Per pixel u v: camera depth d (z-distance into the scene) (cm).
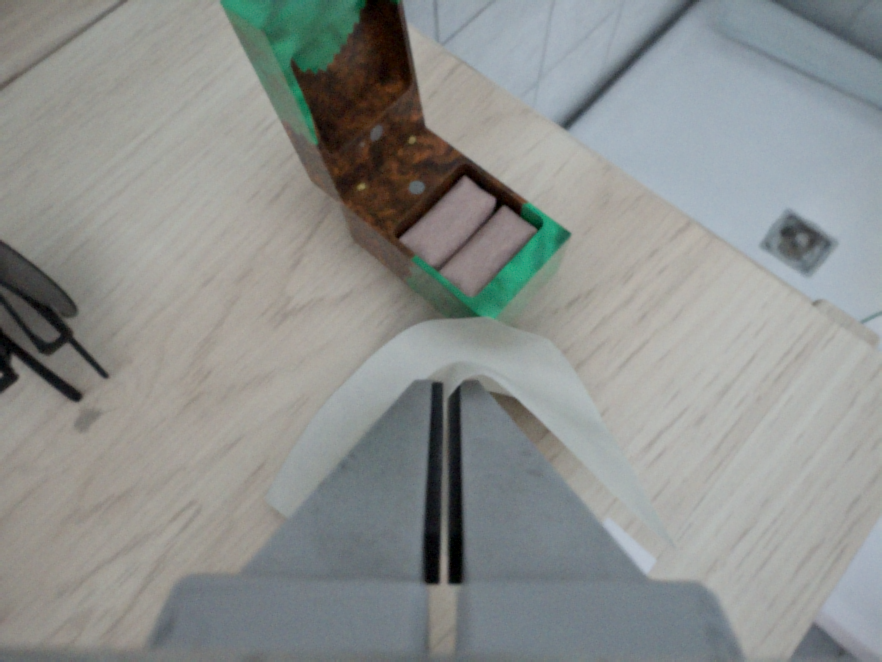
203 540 16.9
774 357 18.2
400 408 8.7
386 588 5.4
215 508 17.2
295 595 5.3
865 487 16.7
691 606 5.2
